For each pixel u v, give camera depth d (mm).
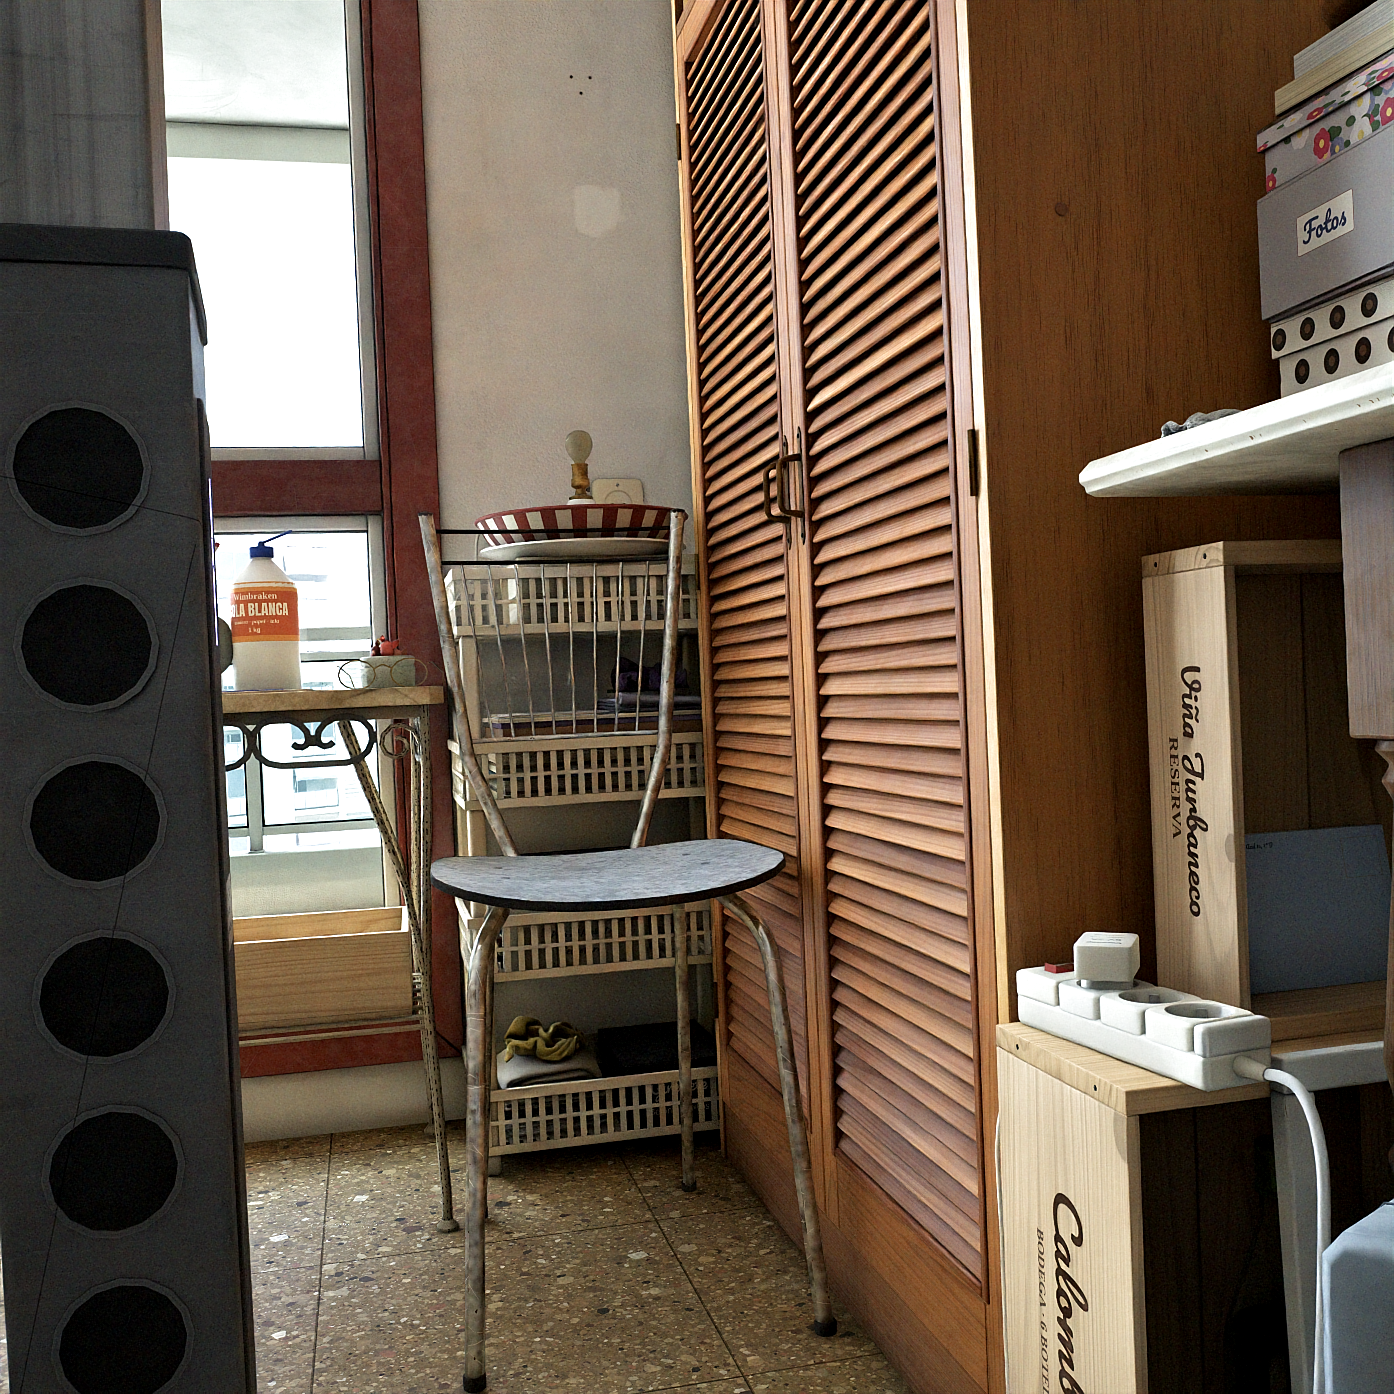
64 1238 569
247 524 2061
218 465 2023
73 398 571
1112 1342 841
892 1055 1248
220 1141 588
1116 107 1026
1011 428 1007
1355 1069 834
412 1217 1714
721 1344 1346
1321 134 926
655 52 2179
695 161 1822
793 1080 1385
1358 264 886
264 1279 1544
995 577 1004
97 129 584
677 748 1926
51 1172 568
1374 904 1004
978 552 1023
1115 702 1027
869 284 1232
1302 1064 825
